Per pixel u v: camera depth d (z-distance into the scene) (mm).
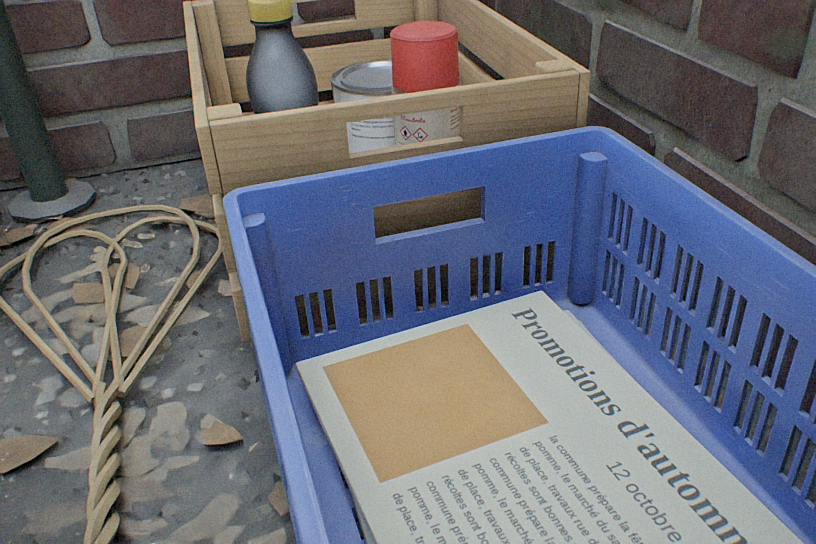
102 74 891
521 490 437
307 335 632
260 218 515
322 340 596
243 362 629
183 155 977
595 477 443
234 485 517
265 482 516
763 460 467
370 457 464
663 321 544
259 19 684
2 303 685
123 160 955
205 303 706
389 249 571
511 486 440
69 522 496
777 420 446
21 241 822
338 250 557
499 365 532
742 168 540
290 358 595
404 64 674
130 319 689
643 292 566
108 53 885
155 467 534
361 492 441
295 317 576
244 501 505
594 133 575
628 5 633
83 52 876
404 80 683
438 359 541
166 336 641
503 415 490
